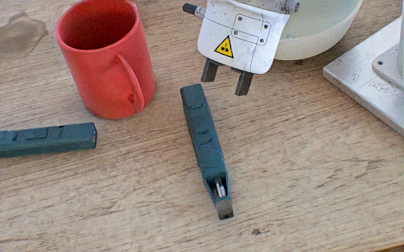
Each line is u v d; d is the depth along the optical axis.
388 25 0.702
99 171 0.633
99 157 0.645
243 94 0.605
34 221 0.603
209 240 0.566
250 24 0.572
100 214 0.599
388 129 0.624
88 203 0.609
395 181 0.584
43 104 0.706
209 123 0.631
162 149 0.642
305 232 0.560
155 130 0.660
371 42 0.688
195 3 0.791
